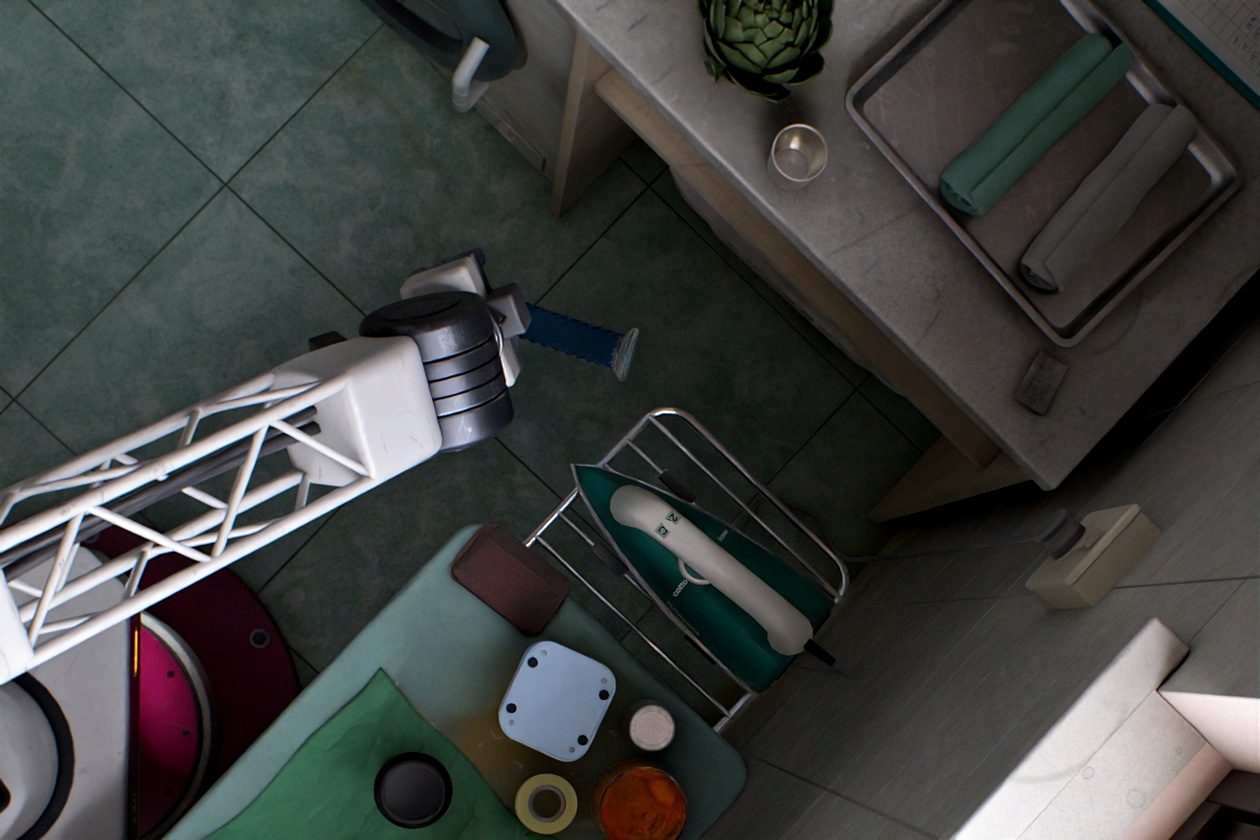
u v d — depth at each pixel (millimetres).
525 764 1698
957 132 1688
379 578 2513
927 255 1693
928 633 1910
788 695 2340
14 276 2428
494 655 1690
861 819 1531
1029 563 1771
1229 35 1721
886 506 2499
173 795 2330
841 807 1623
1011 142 1649
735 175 1666
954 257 1696
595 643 1703
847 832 1536
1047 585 1493
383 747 1677
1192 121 1671
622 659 1707
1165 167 1678
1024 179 1699
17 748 1681
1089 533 1477
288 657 2455
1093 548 1448
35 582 1784
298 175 2476
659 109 1672
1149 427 1805
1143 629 1160
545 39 1972
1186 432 1656
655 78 1650
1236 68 1723
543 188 2524
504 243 2519
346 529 2504
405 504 2515
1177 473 1564
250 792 1663
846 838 1523
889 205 1685
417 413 1225
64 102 2428
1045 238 1665
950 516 2390
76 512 1036
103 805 1802
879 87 1675
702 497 2574
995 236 1697
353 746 1673
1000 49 1691
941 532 2349
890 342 2017
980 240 1695
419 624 1679
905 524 2604
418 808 1578
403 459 1222
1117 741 1159
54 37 2423
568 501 1719
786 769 1968
